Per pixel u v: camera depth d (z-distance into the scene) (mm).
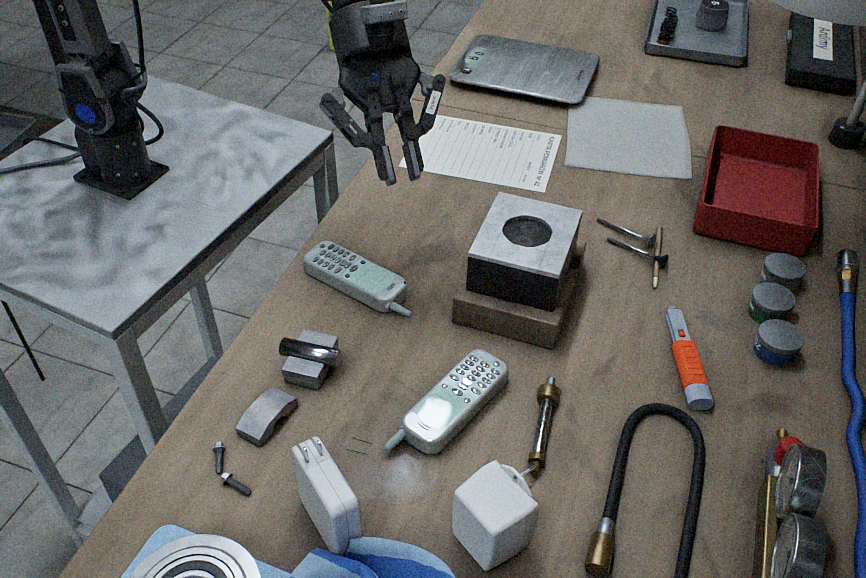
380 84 786
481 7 1503
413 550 671
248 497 737
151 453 770
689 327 904
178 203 1034
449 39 3345
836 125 1166
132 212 1019
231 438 784
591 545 690
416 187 1088
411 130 789
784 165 1128
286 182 1093
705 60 1352
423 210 1052
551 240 863
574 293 941
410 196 1074
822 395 835
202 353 2056
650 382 844
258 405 789
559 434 794
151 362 2031
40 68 3115
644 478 758
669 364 863
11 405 1229
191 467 760
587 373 852
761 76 1327
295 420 801
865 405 809
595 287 949
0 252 960
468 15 3513
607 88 1290
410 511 729
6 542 1667
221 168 1092
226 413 806
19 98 2951
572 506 735
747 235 996
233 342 877
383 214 1044
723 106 1255
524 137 1181
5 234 984
